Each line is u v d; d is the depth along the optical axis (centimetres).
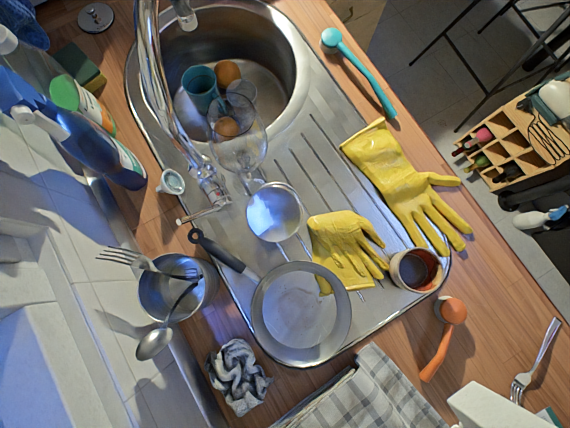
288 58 64.1
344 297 47.1
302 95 57.6
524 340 49.0
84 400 29.0
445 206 52.3
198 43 69.5
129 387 32.5
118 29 61.0
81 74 55.3
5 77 28.5
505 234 143.0
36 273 32.2
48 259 33.9
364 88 58.2
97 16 60.7
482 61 161.8
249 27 66.0
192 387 45.2
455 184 53.6
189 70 65.6
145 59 27.2
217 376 46.6
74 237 38.3
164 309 43.7
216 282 47.6
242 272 46.6
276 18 61.1
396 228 52.5
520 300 50.2
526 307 50.0
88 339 32.2
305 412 43.8
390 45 163.9
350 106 57.2
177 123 32.7
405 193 51.9
